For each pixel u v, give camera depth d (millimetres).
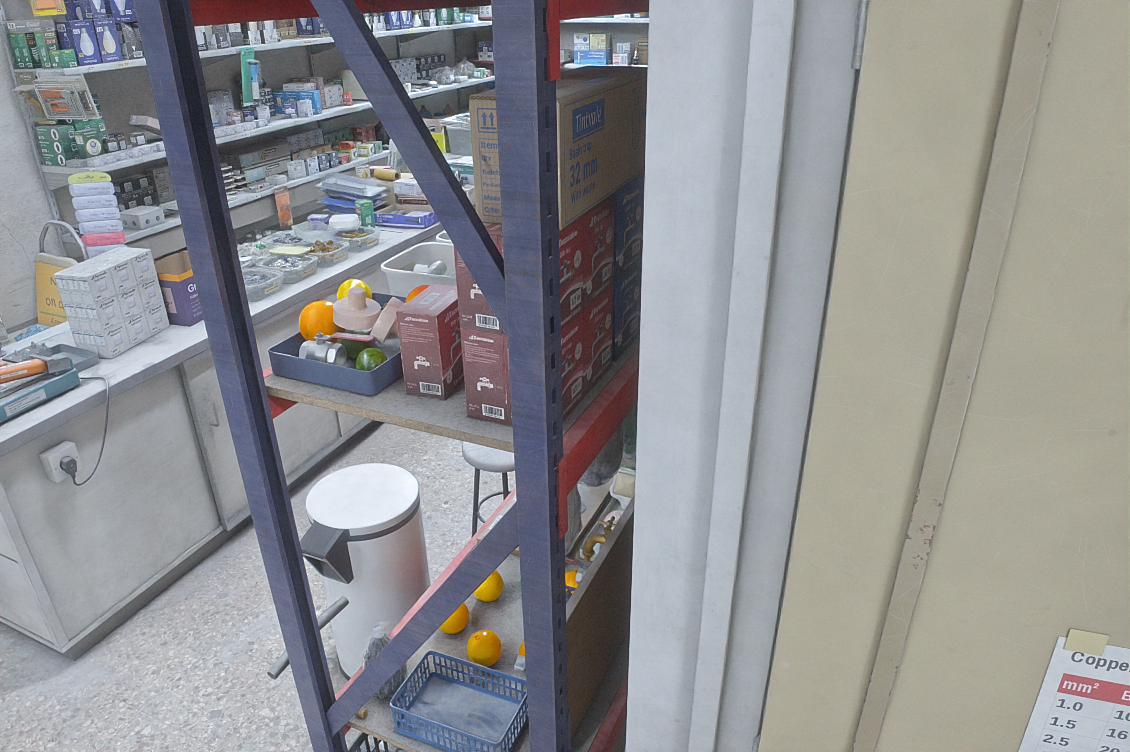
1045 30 431
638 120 1273
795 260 594
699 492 723
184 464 2591
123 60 3460
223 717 2154
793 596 674
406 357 1217
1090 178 458
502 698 1695
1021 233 486
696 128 583
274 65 4732
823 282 592
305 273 3038
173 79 1018
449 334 1216
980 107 464
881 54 472
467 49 6674
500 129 853
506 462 2499
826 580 655
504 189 883
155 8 980
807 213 575
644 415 712
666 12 556
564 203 1029
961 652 637
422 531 2166
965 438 558
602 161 1143
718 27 545
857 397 575
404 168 4622
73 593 2272
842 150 546
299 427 3075
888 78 476
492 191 1050
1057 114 451
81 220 3381
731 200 595
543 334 946
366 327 1309
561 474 1074
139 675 2288
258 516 1363
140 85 3924
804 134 552
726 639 771
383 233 3605
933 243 509
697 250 624
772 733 755
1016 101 452
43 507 2140
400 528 2043
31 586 2142
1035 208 477
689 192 606
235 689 2244
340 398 1242
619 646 1815
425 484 3179
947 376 538
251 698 2215
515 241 906
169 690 2238
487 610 1947
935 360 542
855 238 526
